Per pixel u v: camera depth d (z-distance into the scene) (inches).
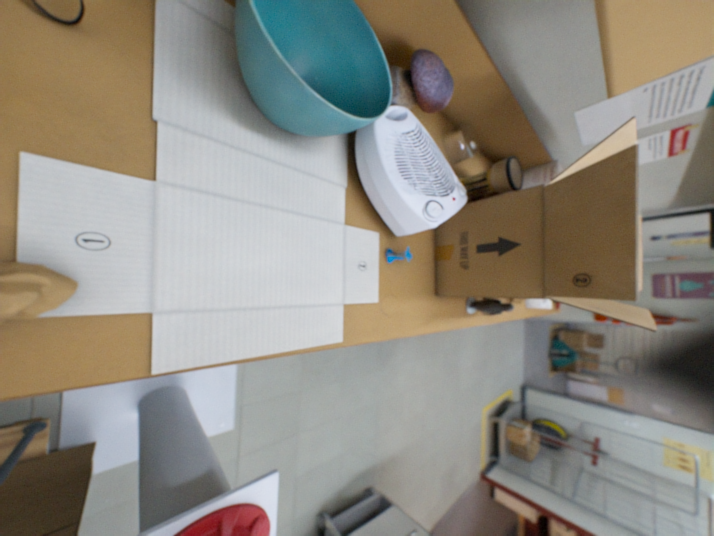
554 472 115.84
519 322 152.79
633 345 230.96
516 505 114.18
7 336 7.73
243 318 12.26
